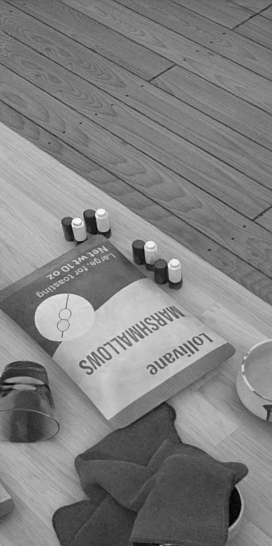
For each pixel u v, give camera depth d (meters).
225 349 1.090
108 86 2.720
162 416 1.056
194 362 1.077
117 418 1.046
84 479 1.007
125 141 2.556
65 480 1.037
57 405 1.103
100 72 2.767
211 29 2.840
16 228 1.302
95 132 2.593
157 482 0.936
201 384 1.098
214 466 0.935
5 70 2.829
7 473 1.051
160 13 2.927
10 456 1.065
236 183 2.397
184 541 0.884
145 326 1.098
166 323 1.101
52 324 1.121
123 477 0.995
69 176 1.358
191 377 1.070
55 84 2.755
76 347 1.093
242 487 1.006
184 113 2.601
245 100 2.607
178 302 1.182
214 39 2.806
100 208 1.308
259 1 2.906
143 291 1.138
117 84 2.721
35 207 1.325
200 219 2.330
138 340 1.087
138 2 2.980
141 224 1.278
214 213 2.337
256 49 2.750
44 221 1.304
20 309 1.156
